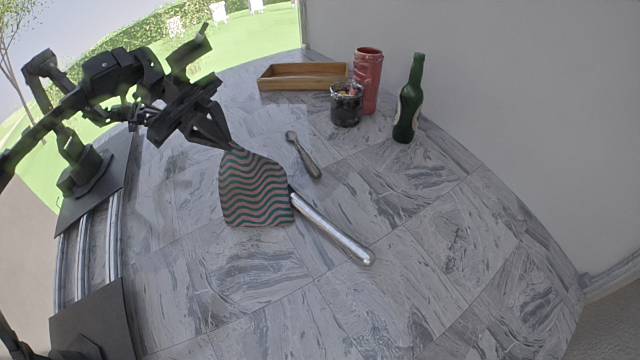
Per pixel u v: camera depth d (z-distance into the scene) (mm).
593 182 223
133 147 569
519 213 396
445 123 549
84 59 5274
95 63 134
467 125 486
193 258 354
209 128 277
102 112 373
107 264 298
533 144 339
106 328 216
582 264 271
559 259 315
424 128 567
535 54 244
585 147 224
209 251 364
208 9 8168
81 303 228
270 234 387
